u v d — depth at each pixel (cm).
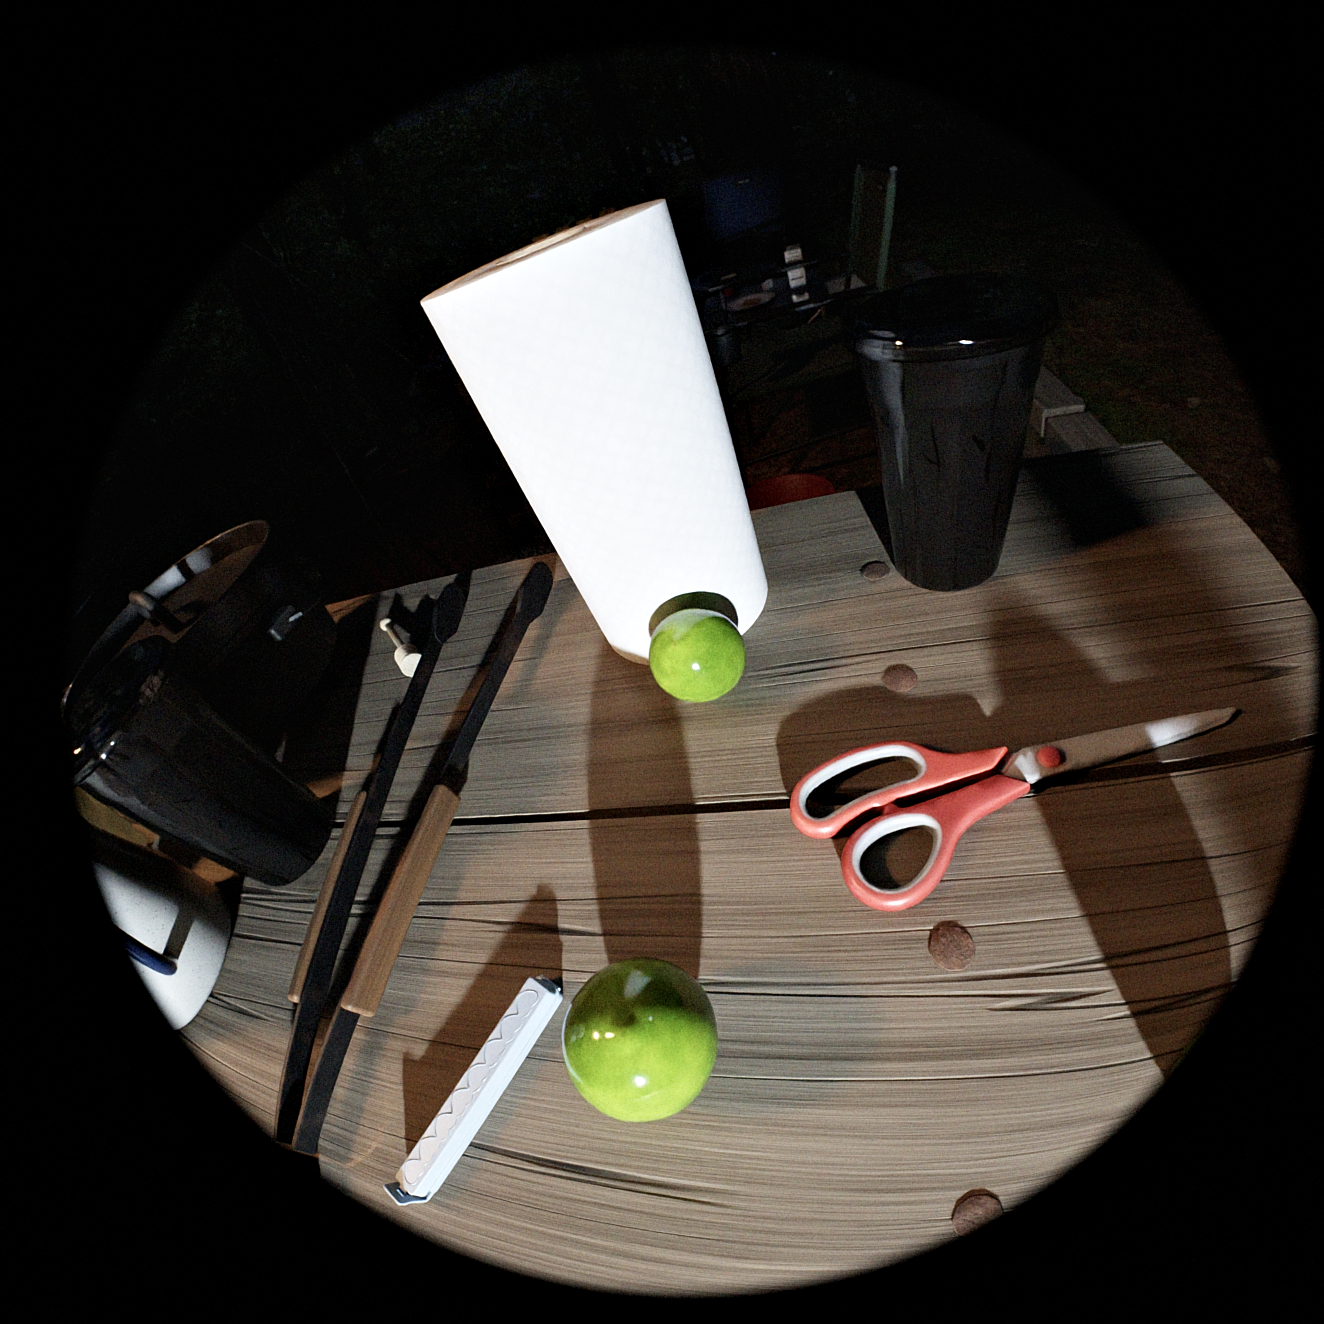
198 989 27.1
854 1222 15.2
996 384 22.5
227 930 30.4
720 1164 17.6
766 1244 15.4
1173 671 24.8
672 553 29.5
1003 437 24.8
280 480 470.3
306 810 32.5
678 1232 16.3
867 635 32.4
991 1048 17.6
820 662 32.1
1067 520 33.9
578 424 24.1
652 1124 19.1
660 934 24.2
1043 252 306.3
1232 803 19.9
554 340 21.5
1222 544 28.7
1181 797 21.0
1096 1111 15.0
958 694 27.9
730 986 21.9
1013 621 29.9
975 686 27.9
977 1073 17.3
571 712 35.4
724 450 29.1
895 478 28.8
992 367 21.8
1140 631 26.9
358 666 47.3
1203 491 31.9
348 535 176.4
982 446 24.9
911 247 380.7
